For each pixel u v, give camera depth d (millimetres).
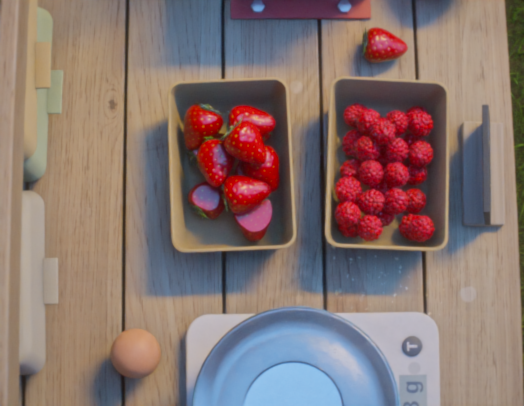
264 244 1109
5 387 717
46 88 1095
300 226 1119
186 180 1121
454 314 1105
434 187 1104
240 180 1069
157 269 1111
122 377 1105
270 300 1106
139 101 1139
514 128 2004
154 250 1114
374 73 1146
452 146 1134
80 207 1121
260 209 1092
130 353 1040
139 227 1118
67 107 1138
